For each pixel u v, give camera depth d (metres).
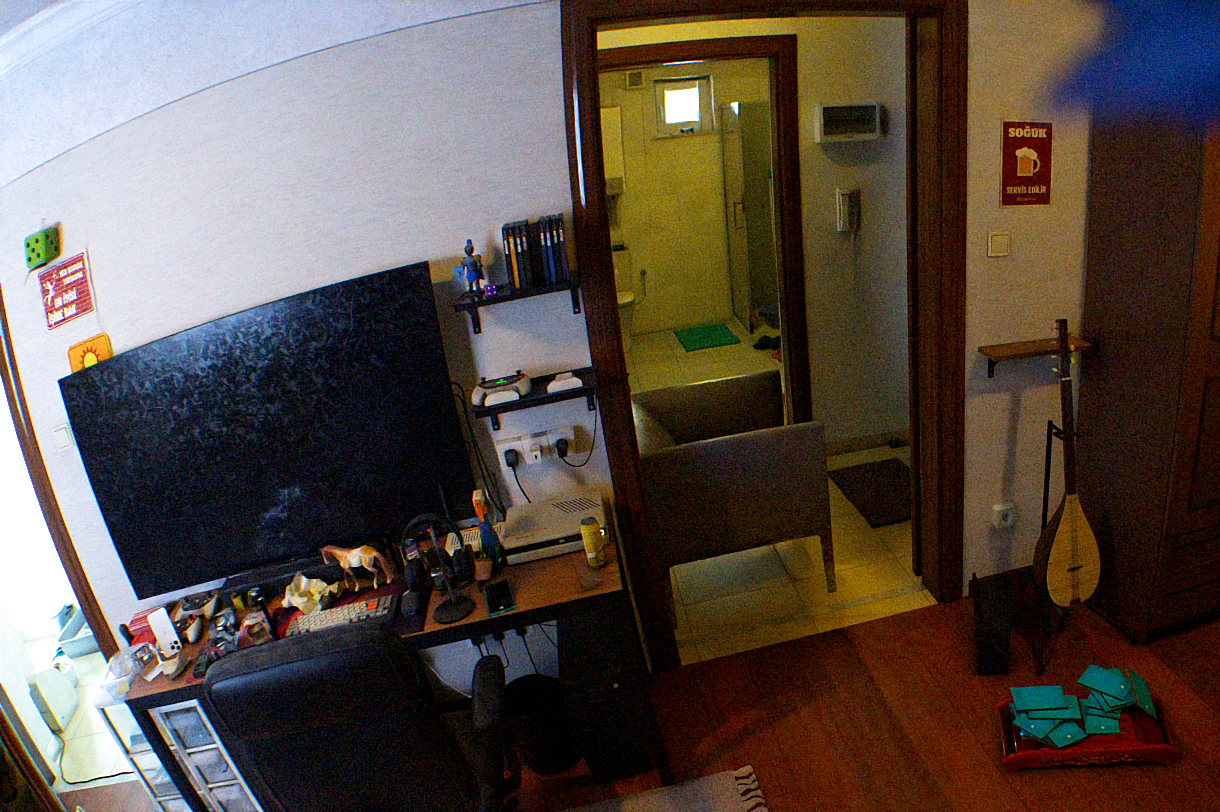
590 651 2.216
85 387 1.343
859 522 3.731
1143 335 2.544
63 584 2.506
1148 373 2.566
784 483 2.902
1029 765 2.375
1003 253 2.606
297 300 1.632
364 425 1.881
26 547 2.297
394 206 1.743
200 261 1.498
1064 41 2.339
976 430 2.887
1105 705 2.499
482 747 1.753
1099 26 2.356
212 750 2.047
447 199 1.808
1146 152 2.295
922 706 2.645
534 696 2.332
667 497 2.726
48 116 0.980
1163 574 2.759
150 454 1.547
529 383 2.000
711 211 6.448
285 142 1.499
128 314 1.419
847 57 3.430
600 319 2.151
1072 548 2.812
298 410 1.760
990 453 2.957
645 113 5.812
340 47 1.459
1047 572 2.787
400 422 1.931
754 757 2.418
